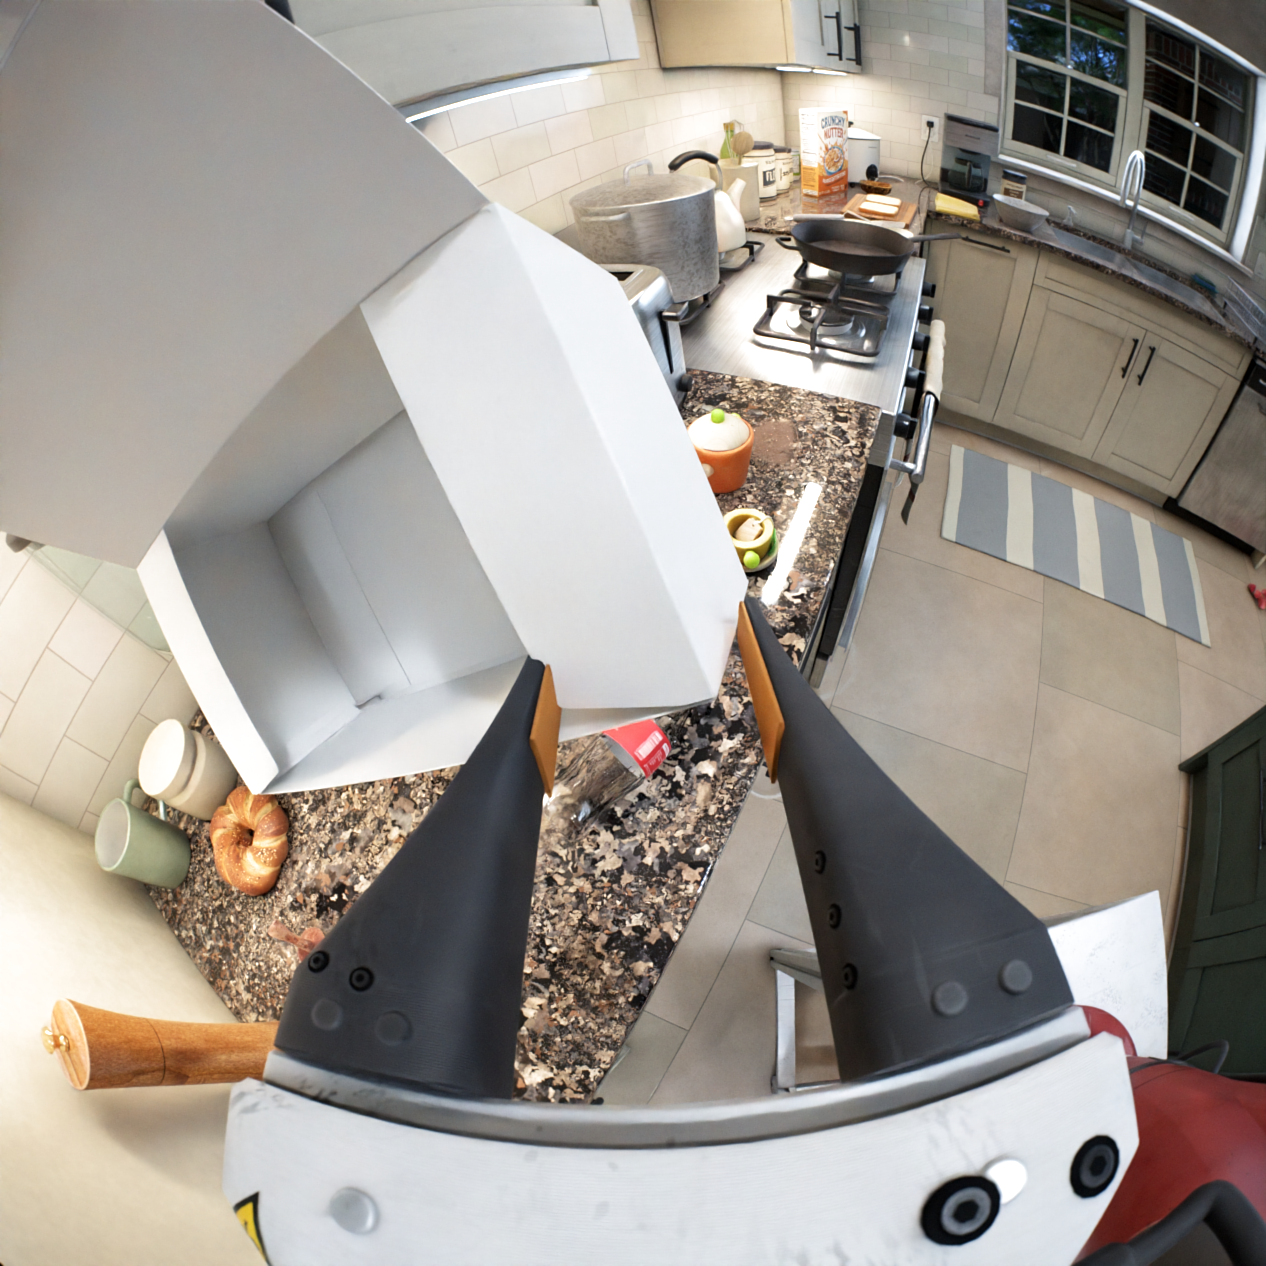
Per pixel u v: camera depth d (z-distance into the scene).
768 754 0.101
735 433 0.532
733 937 1.110
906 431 0.710
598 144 0.809
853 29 0.921
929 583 1.545
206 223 0.059
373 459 0.193
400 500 0.196
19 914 0.188
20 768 0.307
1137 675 1.235
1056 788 1.134
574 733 0.122
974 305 1.439
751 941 1.099
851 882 0.063
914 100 1.219
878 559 1.622
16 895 0.201
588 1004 0.338
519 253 0.082
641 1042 0.999
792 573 0.522
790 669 0.102
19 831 0.268
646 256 0.746
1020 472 1.740
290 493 0.204
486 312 0.087
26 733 0.315
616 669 0.108
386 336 0.094
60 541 0.120
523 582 0.107
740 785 0.418
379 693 0.239
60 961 0.196
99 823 0.362
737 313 0.864
